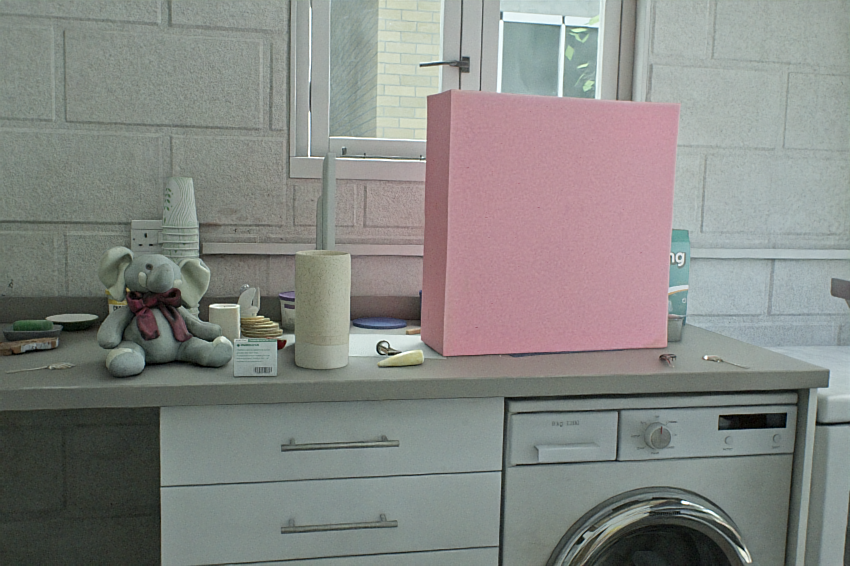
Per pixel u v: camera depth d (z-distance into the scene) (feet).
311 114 6.673
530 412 5.120
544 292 5.504
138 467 6.533
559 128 5.386
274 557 4.790
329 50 6.644
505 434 5.121
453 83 6.876
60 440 6.389
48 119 6.108
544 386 4.885
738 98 7.201
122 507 6.555
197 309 6.123
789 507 5.573
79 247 6.252
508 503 5.127
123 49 6.153
